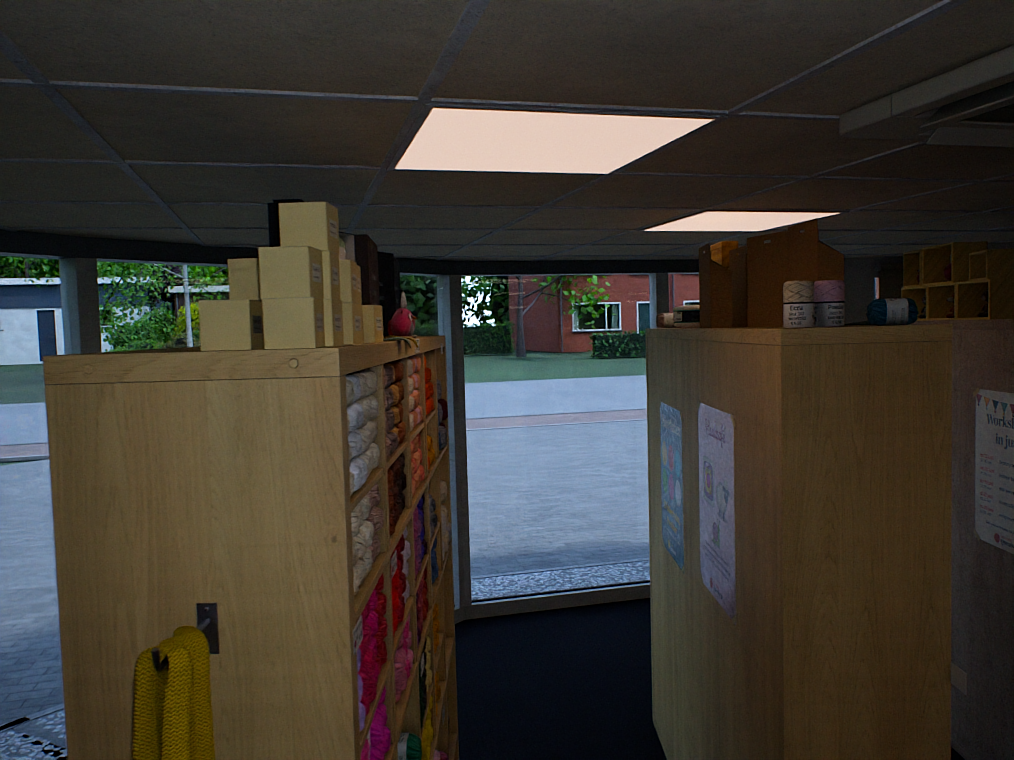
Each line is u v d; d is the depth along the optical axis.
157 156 1.892
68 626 1.088
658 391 3.390
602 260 5.256
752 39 1.220
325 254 1.151
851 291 5.723
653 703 3.723
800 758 1.904
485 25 1.133
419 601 1.983
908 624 1.884
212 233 3.335
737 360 2.206
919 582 1.878
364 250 1.964
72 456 1.074
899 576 1.878
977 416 3.202
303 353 1.064
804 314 1.860
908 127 1.605
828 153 2.076
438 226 3.316
